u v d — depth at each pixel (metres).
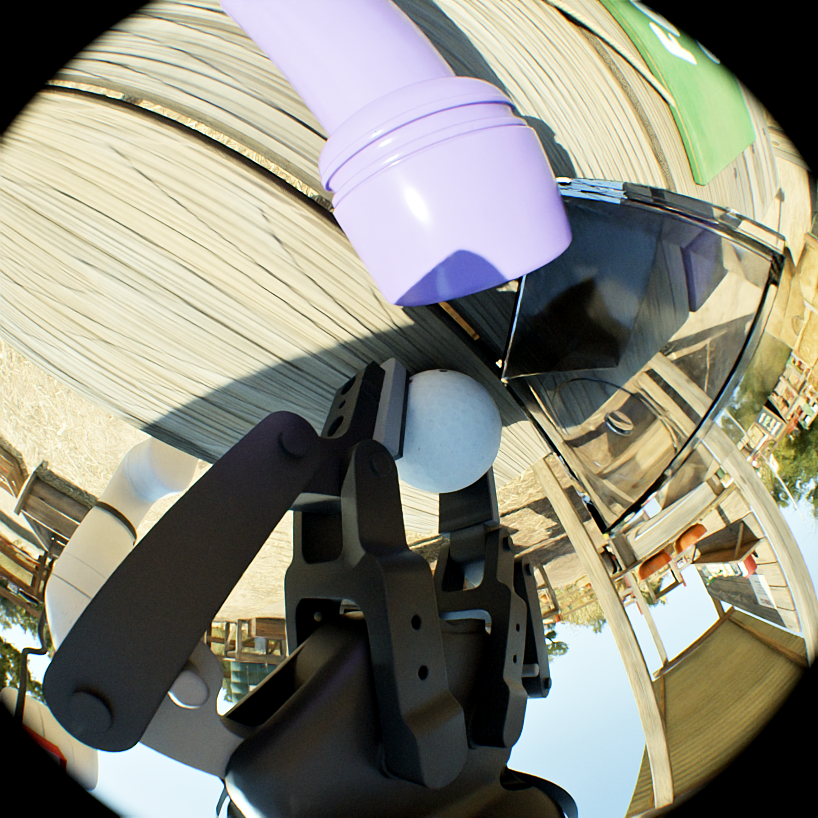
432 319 0.092
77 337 0.062
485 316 0.094
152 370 0.082
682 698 0.685
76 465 0.971
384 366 0.090
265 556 1.888
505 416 0.131
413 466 0.082
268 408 0.104
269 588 2.473
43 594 1.428
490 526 0.091
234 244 0.064
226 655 3.548
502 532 0.085
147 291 0.064
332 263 0.074
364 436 0.065
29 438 0.745
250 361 0.090
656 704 0.392
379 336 0.093
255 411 0.104
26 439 0.740
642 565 0.939
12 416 0.616
